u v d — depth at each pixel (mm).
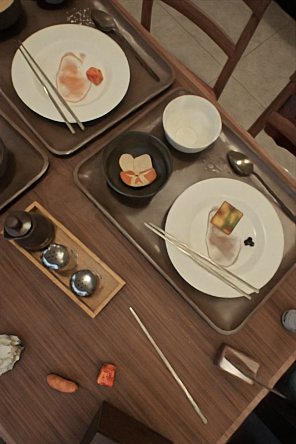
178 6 744
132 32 506
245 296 417
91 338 405
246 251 449
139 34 501
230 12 1484
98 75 462
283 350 432
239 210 461
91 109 457
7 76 472
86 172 447
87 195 430
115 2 532
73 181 451
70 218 438
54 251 343
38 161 442
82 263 419
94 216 443
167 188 462
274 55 1457
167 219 430
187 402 402
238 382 415
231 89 1385
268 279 429
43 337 399
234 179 478
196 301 421
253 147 499
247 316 419
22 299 406
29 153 445
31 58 459
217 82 822
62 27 481
